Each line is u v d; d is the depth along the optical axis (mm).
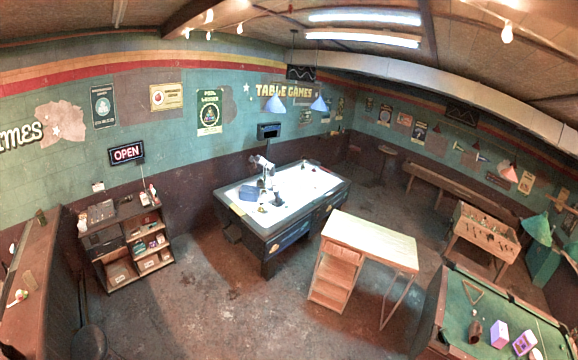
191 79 2329
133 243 2171
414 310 2261
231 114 3030
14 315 426
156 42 1791
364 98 6091
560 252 1836
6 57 549
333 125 5652
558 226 2155
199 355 1583
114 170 1898
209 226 3289
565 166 2216
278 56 3304
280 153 4285
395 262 1689
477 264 2998
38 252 846
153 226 2157
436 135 4852
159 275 2261
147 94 1953
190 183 2862
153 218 2258
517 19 417
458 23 780
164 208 2624
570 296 1298
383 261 1744
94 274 1889
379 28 1425
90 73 1329
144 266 2155
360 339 1948
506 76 1069
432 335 1212
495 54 855
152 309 1842
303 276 2698
